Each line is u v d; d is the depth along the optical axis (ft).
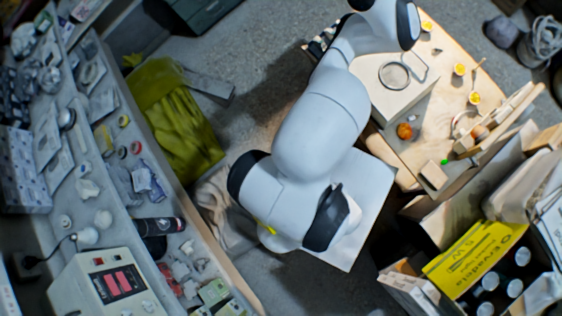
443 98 3.225
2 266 1.058
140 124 4.166
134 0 5.518
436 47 3.305
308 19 6.407
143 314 1.948
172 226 3.186
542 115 5.055
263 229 1.710
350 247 3.544
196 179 6.462
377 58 3.013
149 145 4.009
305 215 1.355
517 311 2.206
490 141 2.388
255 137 6.310
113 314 1.692
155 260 3.360
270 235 1.684
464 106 3.161
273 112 6.295
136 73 5.438
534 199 2.159
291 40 6.423
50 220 2.670
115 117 3.954
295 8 6.514
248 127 6.372
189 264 3.423
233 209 5.708
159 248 3.293
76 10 3.938
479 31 5.549
